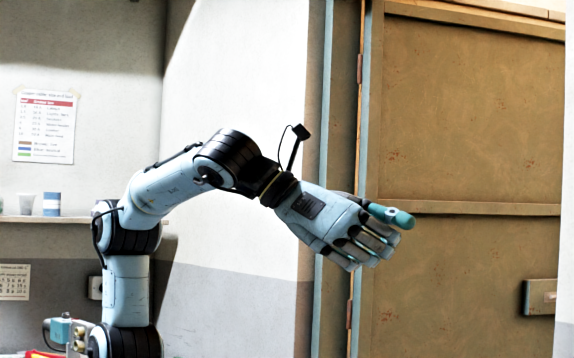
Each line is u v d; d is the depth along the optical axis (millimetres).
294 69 2861
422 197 2963
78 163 3390
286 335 2839
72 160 3376
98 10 3415
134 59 3488
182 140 3398
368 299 2836
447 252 3010
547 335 3215
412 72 2941
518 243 3146
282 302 2862
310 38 2824
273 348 2891
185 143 3380
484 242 3079
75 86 3380
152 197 1691
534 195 3176
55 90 3344
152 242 1838
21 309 3292
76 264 3391
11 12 3258
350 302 2852
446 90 3002
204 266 3240
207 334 3208
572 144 2016
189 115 3365
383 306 2902
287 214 1469
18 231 3286
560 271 2028
